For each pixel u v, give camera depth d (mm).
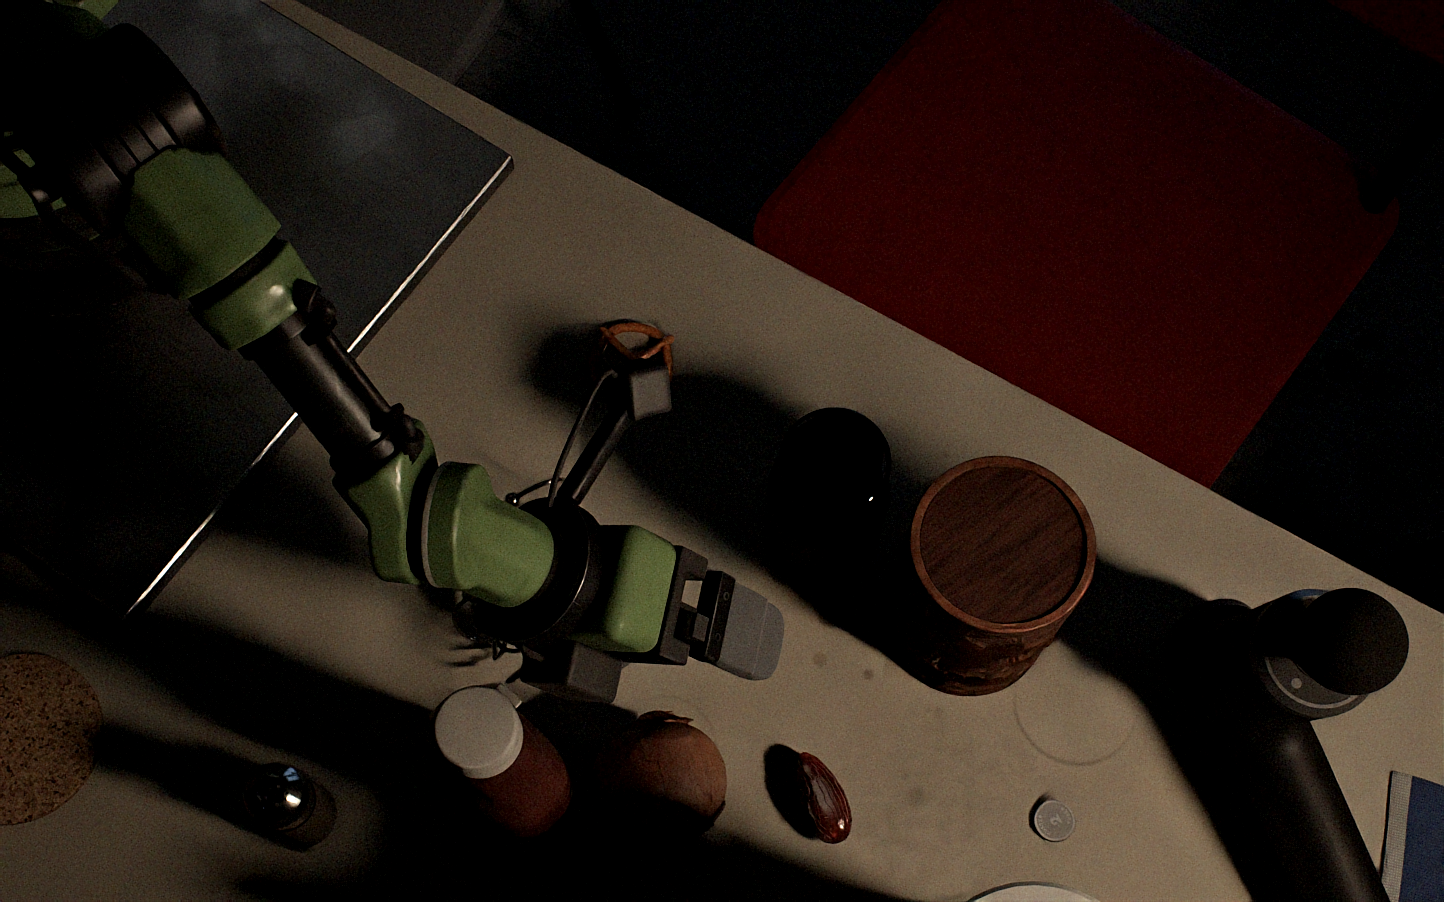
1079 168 1480
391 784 998
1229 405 1402
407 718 1012
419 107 1140
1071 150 1486
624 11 2068
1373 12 1325
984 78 1511
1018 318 1429
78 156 650
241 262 666
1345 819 940
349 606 1036
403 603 1037
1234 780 1002
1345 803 948
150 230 666
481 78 2033
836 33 2059
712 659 801
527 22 2061
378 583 1041
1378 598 808
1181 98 1505
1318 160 1484
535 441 1075
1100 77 1513
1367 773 1004
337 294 1091
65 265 1014
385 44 1520
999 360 1415
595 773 946
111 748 1004
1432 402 1893
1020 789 999
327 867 981
